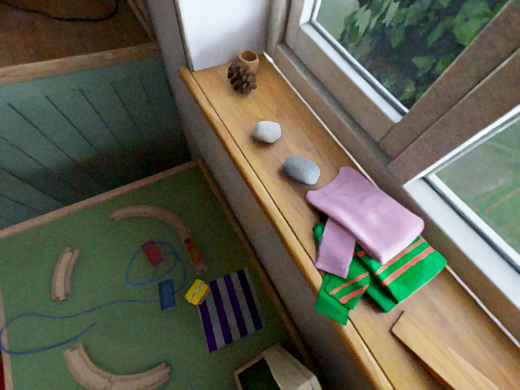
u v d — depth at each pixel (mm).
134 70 755
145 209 828
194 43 493
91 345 661
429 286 378
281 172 444
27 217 1052
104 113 827
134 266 755
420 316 357
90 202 815
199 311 717
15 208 983
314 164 424
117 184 1150
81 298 705
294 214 408
